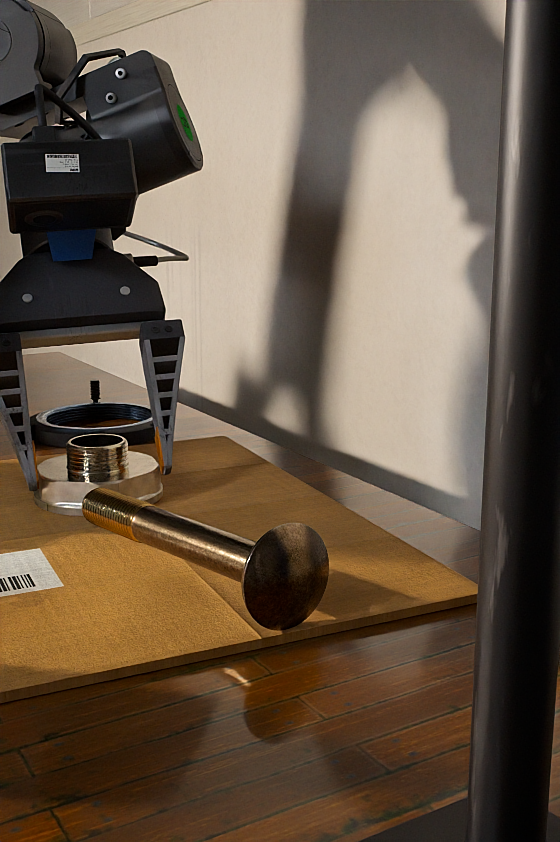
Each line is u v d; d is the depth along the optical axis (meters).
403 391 0.786
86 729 0.314
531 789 0.214
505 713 0.210
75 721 0.319
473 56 0.677
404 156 0.751
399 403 0.792
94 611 0.392
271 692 0.338
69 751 0.302
